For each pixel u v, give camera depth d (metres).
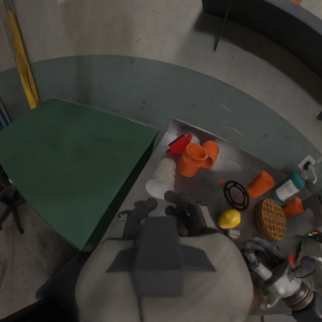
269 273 0.129
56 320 0.226
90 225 0.250
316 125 0.229
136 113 0.567
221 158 0.517
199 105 0.433
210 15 0.194
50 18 0.262
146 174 0.395
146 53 0.357
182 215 0.139
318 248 0.237
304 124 0.262
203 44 0.275
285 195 0.358
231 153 0.498
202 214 0.089
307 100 0.208
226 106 0.391
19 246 0.615
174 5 0.201
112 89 0.514
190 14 0.212
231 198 0.384
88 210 0.272
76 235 0.227
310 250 0.238
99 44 0.364
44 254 0.678
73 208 0.265
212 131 0.485
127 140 0.456
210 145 0.432
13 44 0.383
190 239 0.055
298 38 0.088
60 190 0.285
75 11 0.244
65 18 0.268
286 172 0.425
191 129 0.504
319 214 0.225
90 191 0.305
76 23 0.291
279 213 0.324
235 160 0.512
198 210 0.097
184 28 0.254
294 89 0.219
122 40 0.337
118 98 0.540
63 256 0.733
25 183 0.263
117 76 0.459
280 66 0.203
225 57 0.277
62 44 0.379
